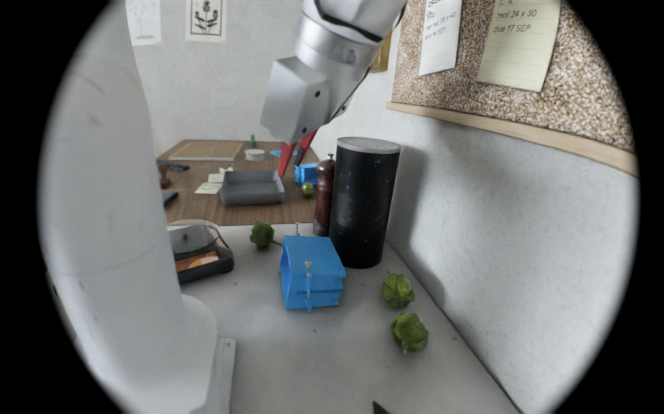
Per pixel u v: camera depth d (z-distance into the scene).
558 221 0.208
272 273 0.404
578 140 0.176
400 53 0.446
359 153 0.364
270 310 0.335
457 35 0.301
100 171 0.110
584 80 0.168
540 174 0.224
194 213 0.602
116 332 0.137
